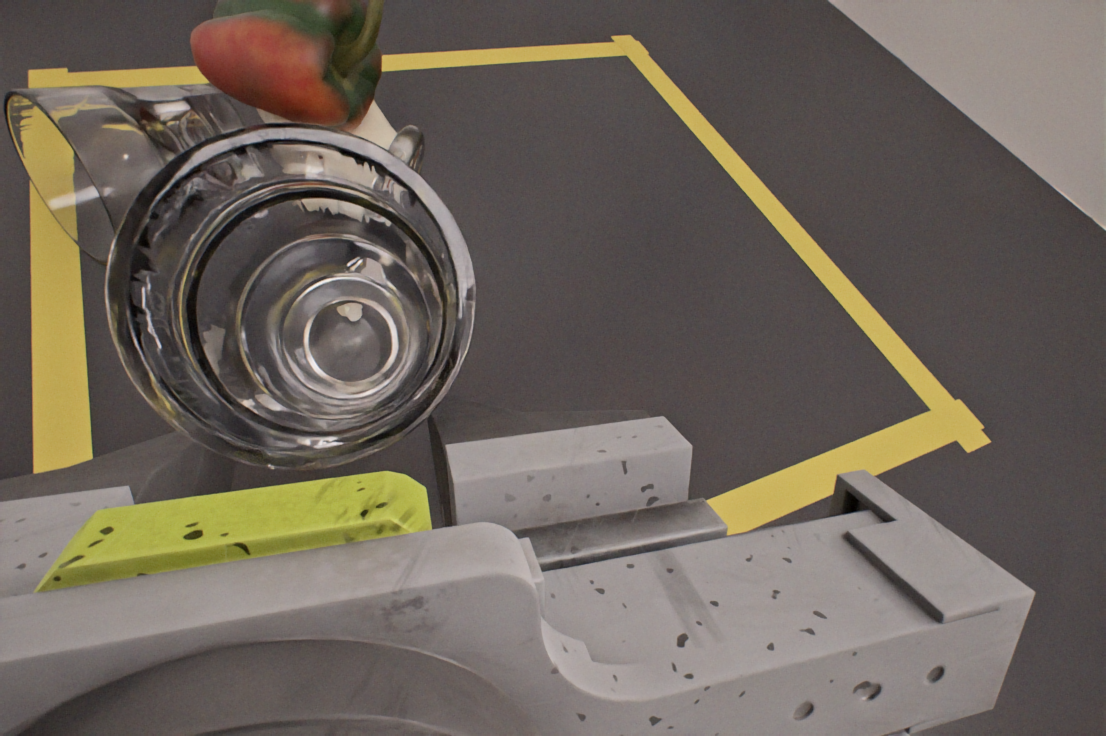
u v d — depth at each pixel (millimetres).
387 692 50
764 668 72
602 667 71
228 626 51
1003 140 586
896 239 470
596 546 91
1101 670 297
